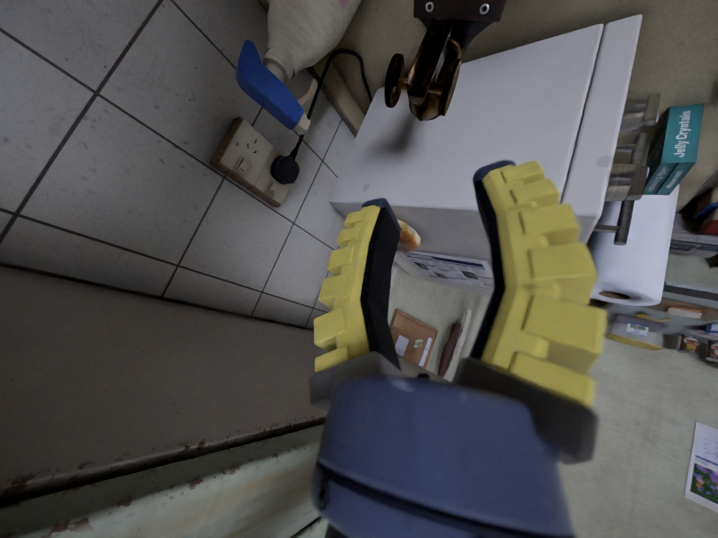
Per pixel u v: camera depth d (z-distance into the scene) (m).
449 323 1.615
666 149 0.318
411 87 0.206
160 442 0.114
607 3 0.266
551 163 0.249
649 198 0.417
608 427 1.545
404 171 0.355
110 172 0.279
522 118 0.284
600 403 1.601
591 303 1.801
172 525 0.099
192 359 0.206
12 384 0.110
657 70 0.302
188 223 0.350
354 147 0.442
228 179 0.380
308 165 0.491
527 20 0.306
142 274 0.321
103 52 0.255
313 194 0.516
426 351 1.322
